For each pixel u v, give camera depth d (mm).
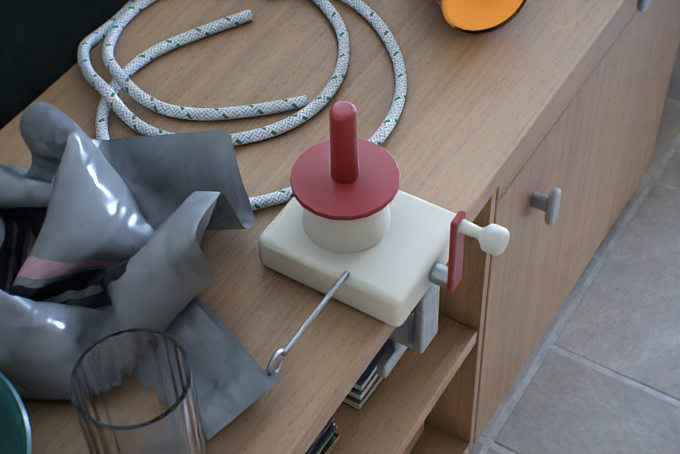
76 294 815
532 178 1176
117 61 1003
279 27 1025
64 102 972
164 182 876
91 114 962
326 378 790
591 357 1556
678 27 1476
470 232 770
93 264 814
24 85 1099
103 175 815
